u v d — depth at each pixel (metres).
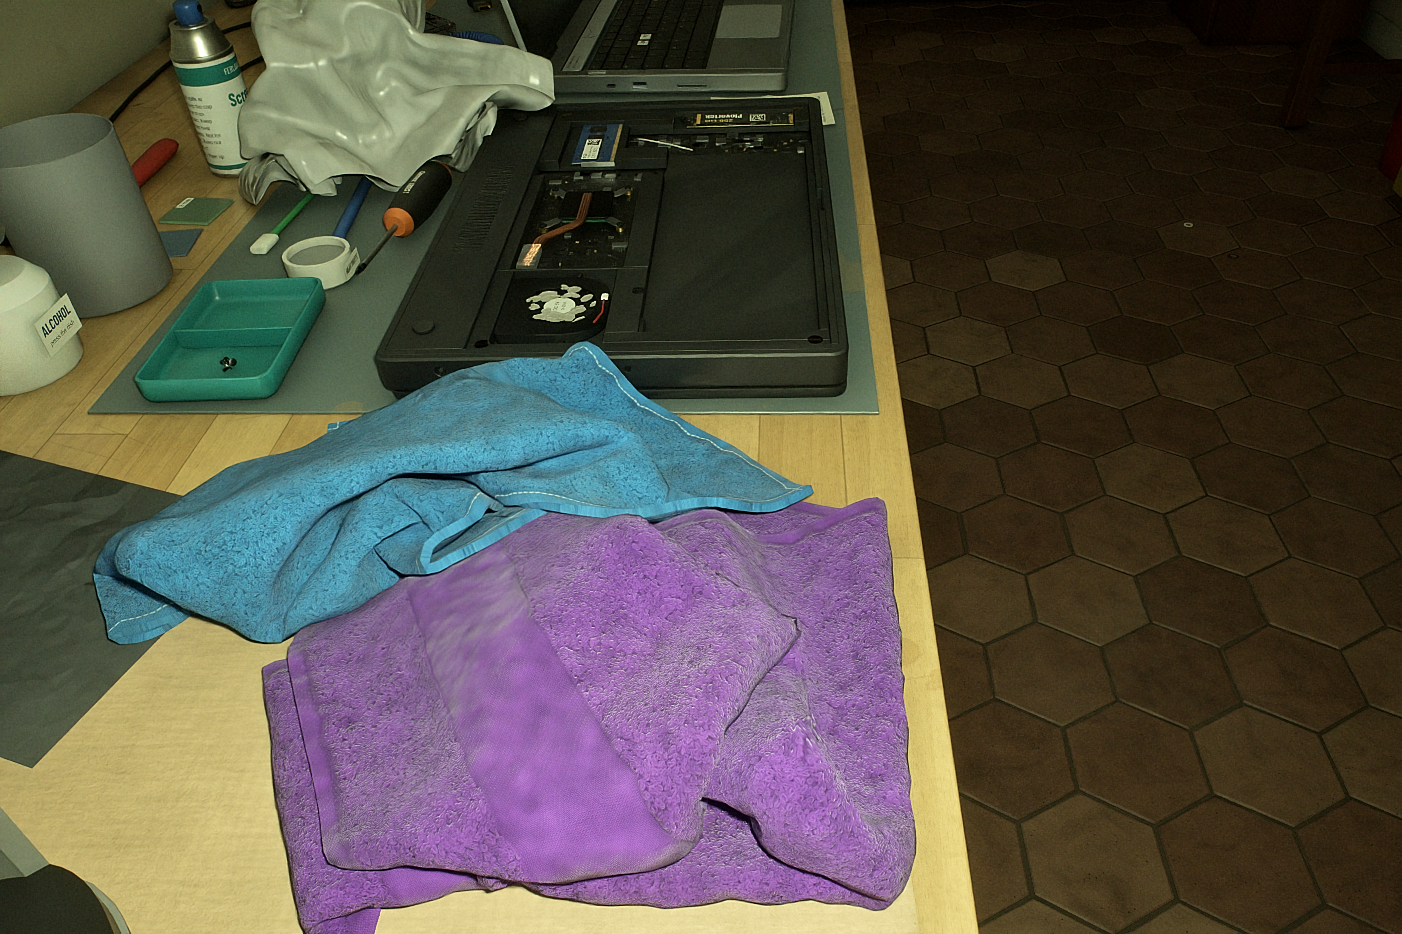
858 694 0.393
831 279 0.598
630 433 0.466
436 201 0.737
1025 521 1.645
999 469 1.748
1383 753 1.298
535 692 0.352
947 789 0.376
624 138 0.776
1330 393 1.866
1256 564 1.553
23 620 0.453
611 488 0.449
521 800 0.328
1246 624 1.466
